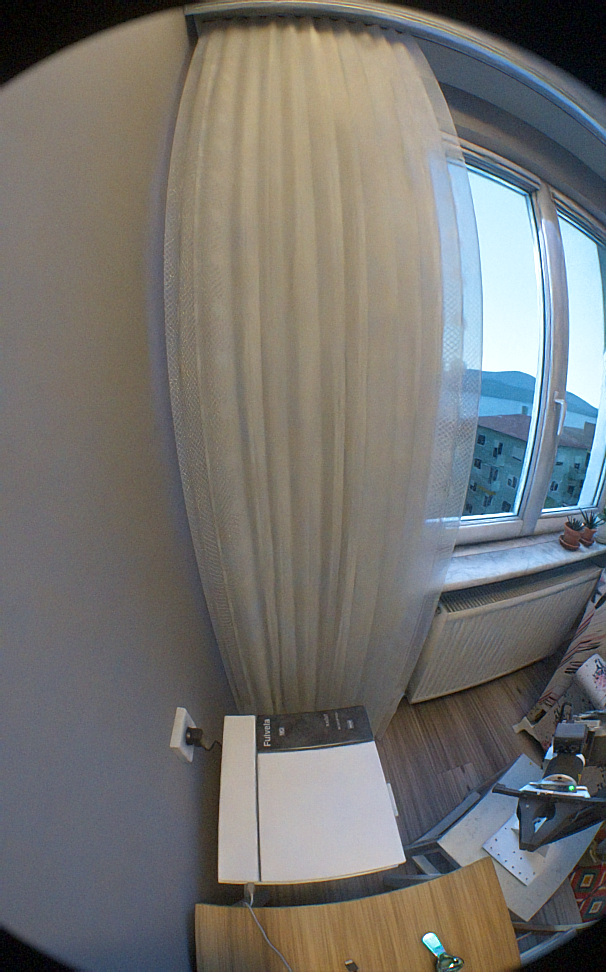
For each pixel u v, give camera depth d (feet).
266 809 1.302
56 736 0.527
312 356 1.485
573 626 4.381
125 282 1.049
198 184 1.043
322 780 1.497
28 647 0.542
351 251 1.275
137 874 0.479
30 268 0.461
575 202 1.375
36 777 0.378
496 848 1.021
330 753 1.688
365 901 0.630
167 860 0.719
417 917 0.448
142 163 0.789
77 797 0.480
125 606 1.143
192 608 2.151
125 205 0.825
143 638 1.266
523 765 1.714
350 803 1.322
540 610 3.190
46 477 0.703
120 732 0.862
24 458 0.604
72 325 0.743
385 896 0.641
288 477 1.897
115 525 1.133
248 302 1.343
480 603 2.966
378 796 1.345
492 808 1.426
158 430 1.663
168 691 1.435
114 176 0.638
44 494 0.694
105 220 0.729
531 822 0.442
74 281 0.685
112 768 0.720
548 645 3.678
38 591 0.629
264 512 1.856
